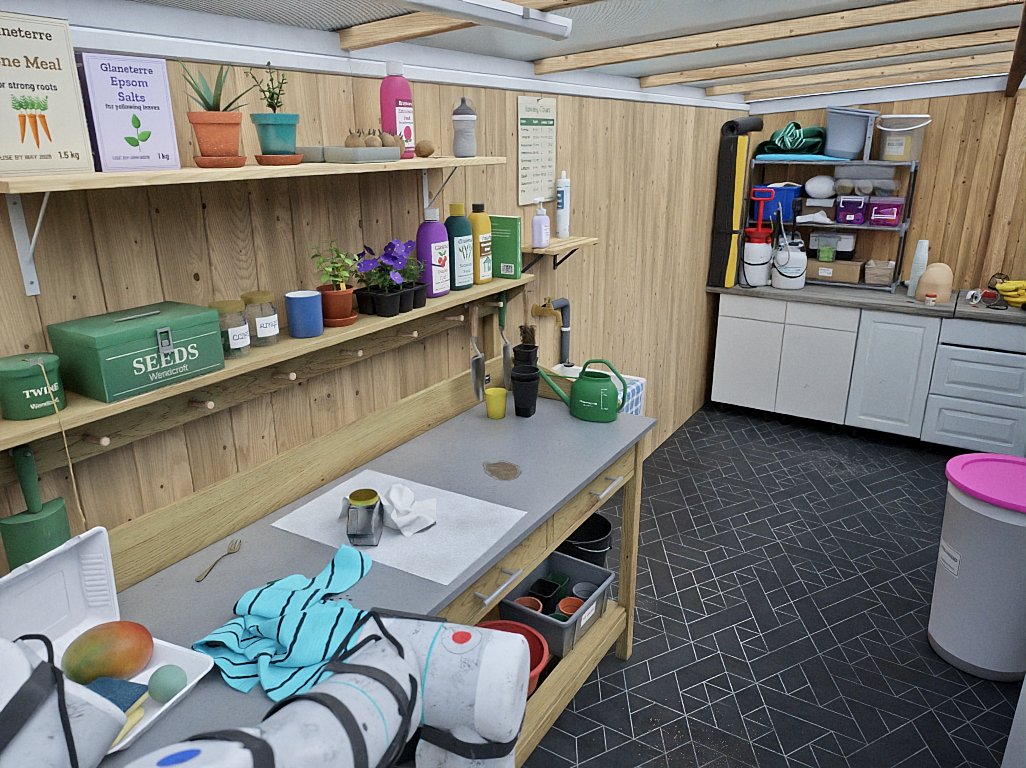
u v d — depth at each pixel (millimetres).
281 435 1904
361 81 1939
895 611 2960
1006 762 1579
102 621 1313
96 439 1369
